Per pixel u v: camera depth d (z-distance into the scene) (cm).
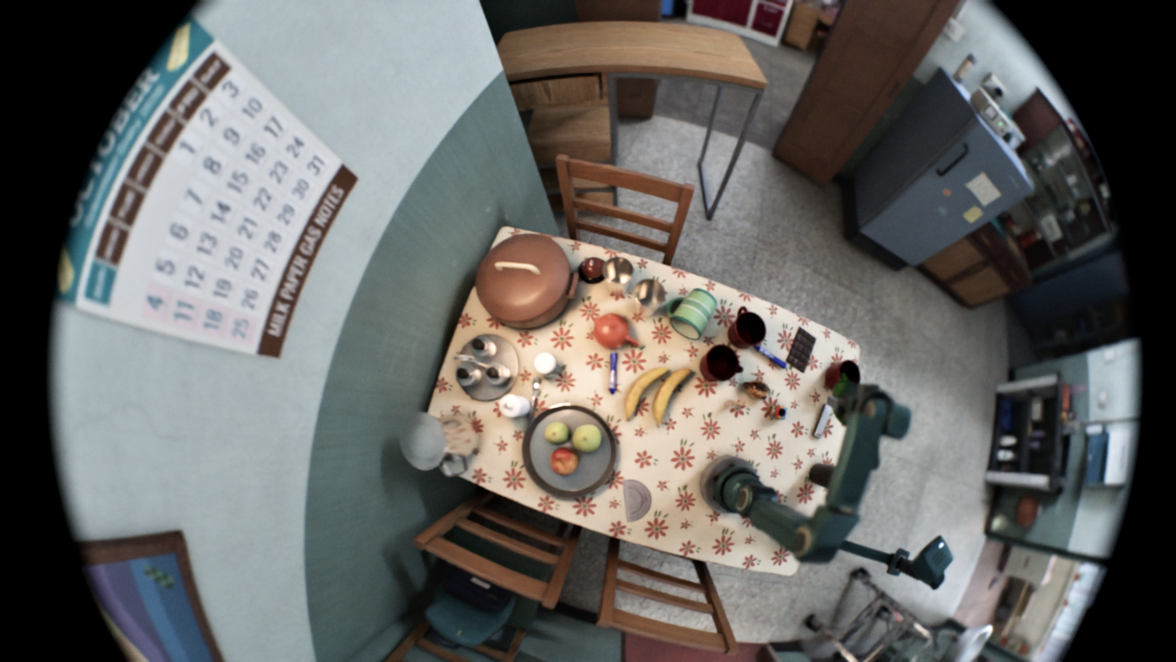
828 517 30.3
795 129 135.1
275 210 25.3
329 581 51.2
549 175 148.2
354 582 61.6
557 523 151.8
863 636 121.4
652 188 74.2
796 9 129.5
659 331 82.7
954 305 143.8
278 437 37.0
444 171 58.1
